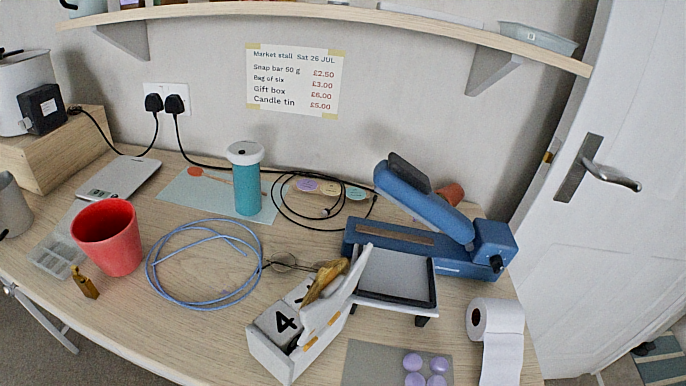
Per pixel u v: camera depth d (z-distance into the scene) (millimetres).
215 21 552
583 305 546
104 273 395
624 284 473
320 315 221
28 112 472
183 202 564
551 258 498
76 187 580
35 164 502
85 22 419
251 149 485
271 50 561
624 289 487
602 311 547
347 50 529
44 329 910
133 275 402
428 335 344
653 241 389
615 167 356
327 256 470
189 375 286
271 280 422
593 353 669
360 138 625
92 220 398
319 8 342
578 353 679
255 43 559
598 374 756
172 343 319
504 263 383
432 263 402
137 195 575
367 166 658
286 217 545
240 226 520
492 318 302
